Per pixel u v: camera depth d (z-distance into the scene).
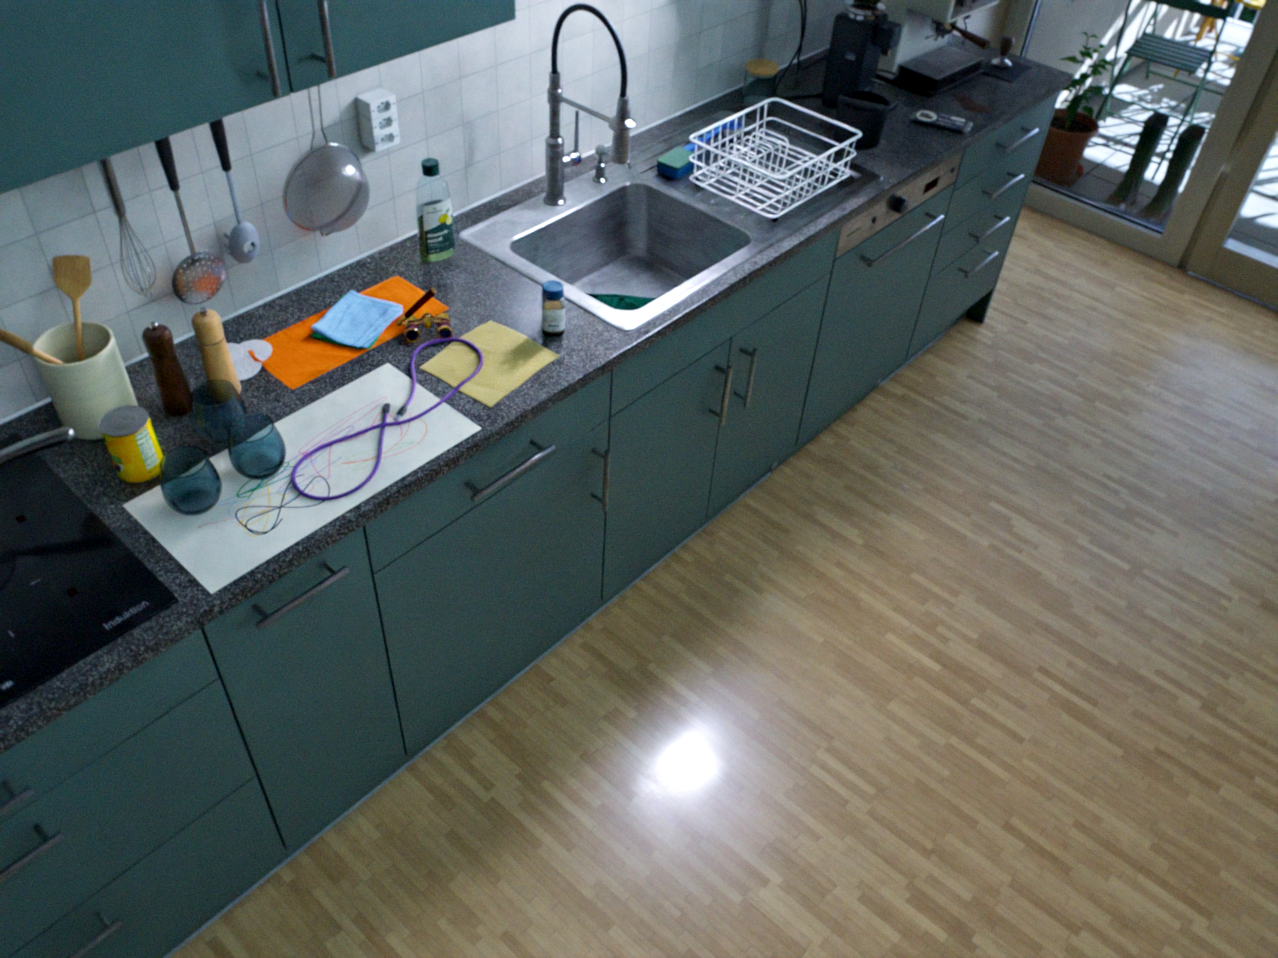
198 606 1.531
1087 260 4.107
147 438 1.672
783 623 2.725
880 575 2.861
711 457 2.611
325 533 1.647
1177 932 2.172
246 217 1.964
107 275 1.812
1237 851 2.311
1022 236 4.217
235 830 1.892
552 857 2.236
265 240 2.021
